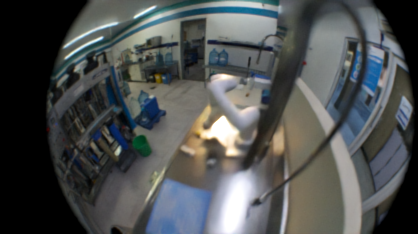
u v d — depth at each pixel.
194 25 5.844
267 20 2.072
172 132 1.815
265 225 0.354
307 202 0.230
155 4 1.601
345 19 0.668
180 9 2.166
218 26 2.445
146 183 1.043
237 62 2.997
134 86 3.303
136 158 1.285
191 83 3.477
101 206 0.405
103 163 0.899
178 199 0.431
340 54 1.191
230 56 2.933
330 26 1.242
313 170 0.278
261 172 0.603
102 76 0.704
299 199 0.280
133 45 3.115
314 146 0.318
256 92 1.445
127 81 3.811
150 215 0.315
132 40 2.957
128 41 2.990
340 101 2.973
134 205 0.740
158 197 0.410
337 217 0.090
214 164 0.628
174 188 0.474
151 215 0.316
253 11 1.996
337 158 0.192
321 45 1.840
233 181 0.553
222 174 0.582
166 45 3.020
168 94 2.844
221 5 2.020
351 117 2.906
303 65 3.084
